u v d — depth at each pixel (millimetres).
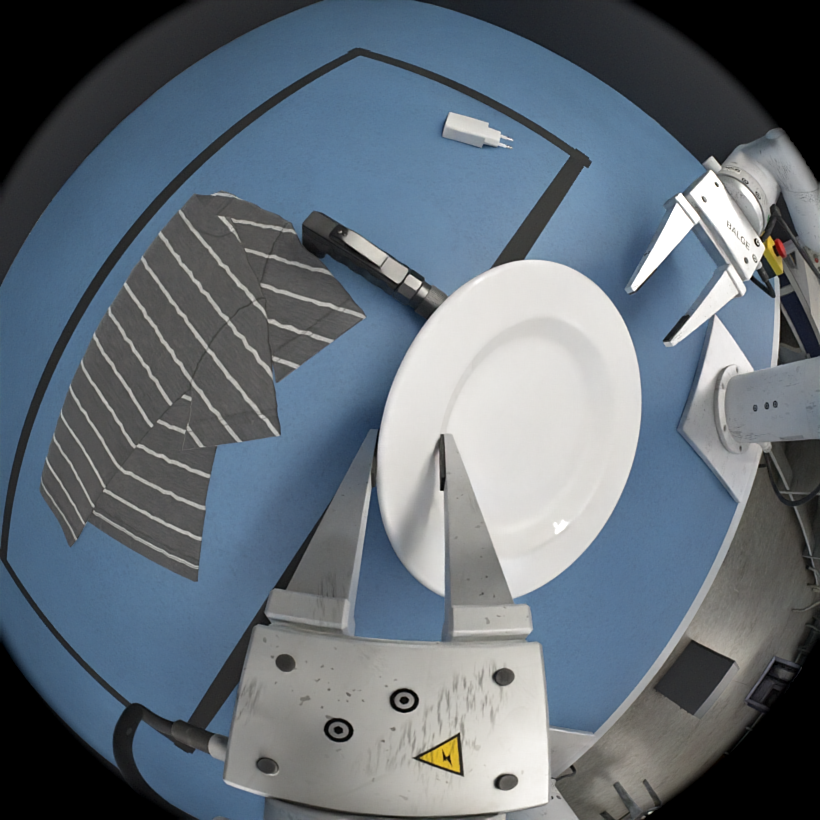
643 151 418
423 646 98
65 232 301
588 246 377
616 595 348
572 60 426
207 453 308
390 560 324
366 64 372
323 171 348
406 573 325
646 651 348
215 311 314
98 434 287
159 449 302
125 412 295
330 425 328
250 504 314
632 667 344
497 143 360
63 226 301
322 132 352
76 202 305
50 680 228
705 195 196
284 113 350
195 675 286
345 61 369
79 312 301
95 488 282
